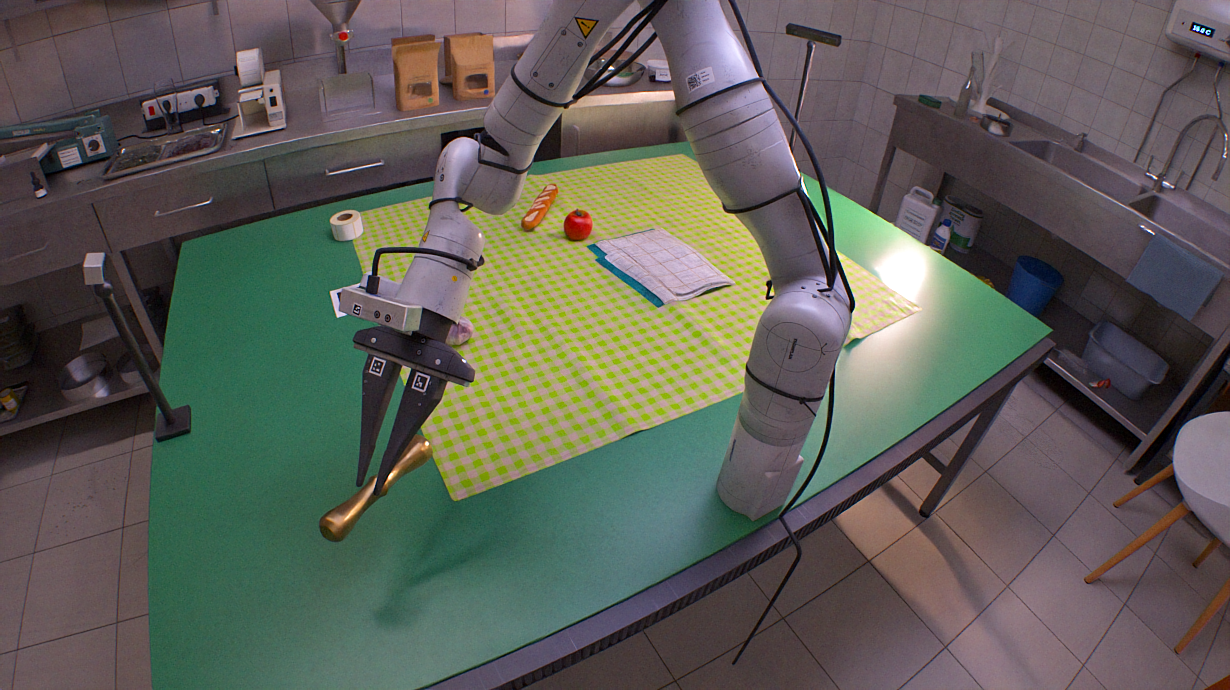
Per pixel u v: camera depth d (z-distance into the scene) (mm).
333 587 615
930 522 1608
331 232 1282
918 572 1468
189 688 482
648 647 1292
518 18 2053
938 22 2555
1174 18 1419
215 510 671
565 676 1220
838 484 801
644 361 987
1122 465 1799
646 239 1314
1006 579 1434
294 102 1649
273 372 896
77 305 1734
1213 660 1139
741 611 1378
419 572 648
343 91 1532
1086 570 1440
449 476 767
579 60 525
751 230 600
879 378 991
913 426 898
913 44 2738
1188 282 1374
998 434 1922
